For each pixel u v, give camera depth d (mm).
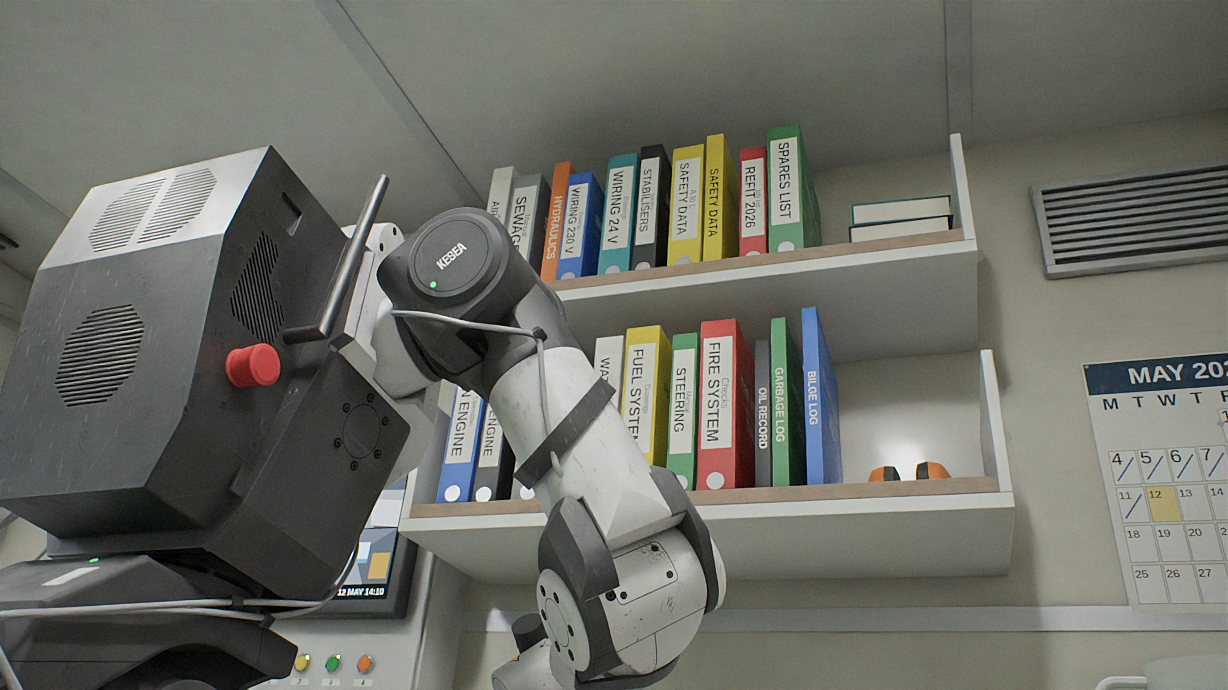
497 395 744
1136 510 1347
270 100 1778
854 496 1188
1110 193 1600
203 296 672
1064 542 1360
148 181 785
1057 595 1329
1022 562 1365
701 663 1442
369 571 1514
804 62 1601
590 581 649
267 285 726
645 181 1618
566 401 716
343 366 759
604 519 666
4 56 1725
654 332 1455
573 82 1681
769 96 1677
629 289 1468
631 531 671
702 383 1377
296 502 718
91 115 1852
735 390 1354
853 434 1547
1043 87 1612
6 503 676
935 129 1720
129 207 770
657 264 1538
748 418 1429
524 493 1386
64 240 773
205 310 665
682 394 1374
